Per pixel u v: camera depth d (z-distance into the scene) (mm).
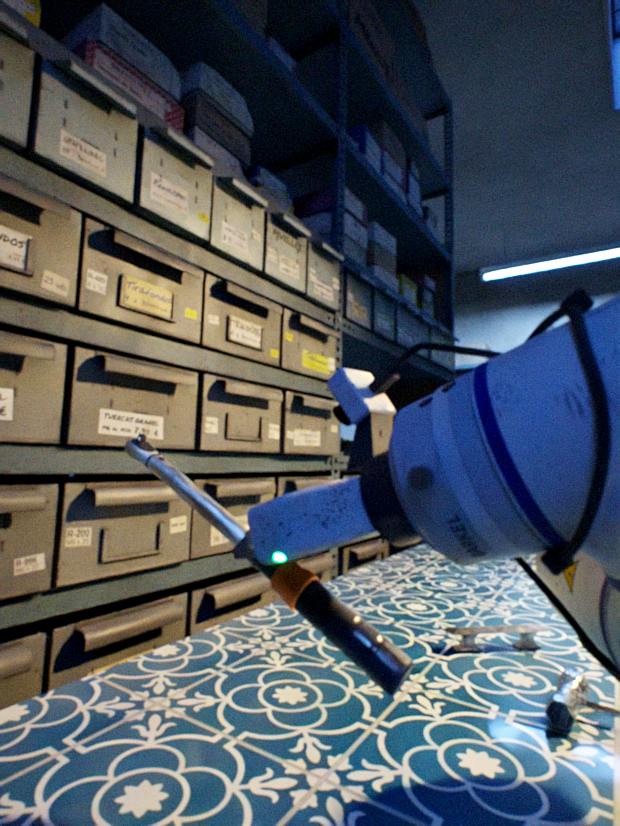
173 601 739
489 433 215
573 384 196
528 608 719
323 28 1361
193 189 804
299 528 261
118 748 351
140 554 694
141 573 714
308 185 1553
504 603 741
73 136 638
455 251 4643
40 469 600
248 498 906
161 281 753
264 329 957
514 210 3859
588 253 3658
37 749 347
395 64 1745
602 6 2130
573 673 441
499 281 4943
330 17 1327
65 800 297
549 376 204
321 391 1147
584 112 2768
